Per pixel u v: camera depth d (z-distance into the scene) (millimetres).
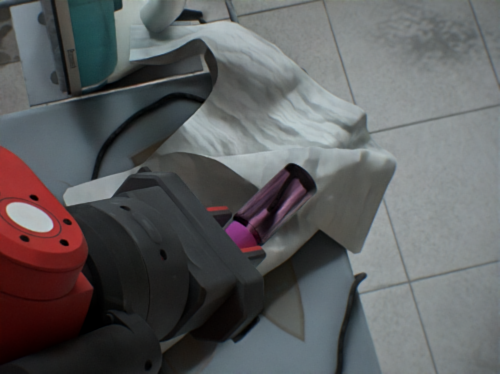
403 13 2092
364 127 1062
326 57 2055
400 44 2071
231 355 973
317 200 982
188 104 1049
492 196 1980
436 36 2079
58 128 1035
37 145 1029
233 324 616
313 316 988
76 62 981
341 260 1006
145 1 1074
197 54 1029
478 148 2009
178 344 974
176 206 630
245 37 1041
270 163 973
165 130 1039
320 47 2061
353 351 979
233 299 615
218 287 594
